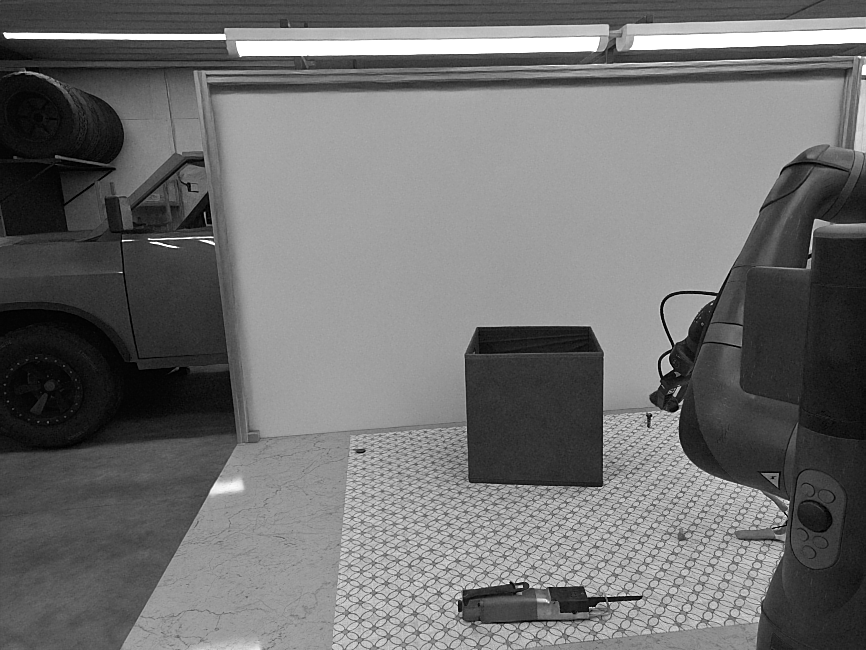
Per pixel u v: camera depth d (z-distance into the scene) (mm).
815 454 660
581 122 1737
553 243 1796
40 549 2829
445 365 1832
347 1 5134
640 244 1828
